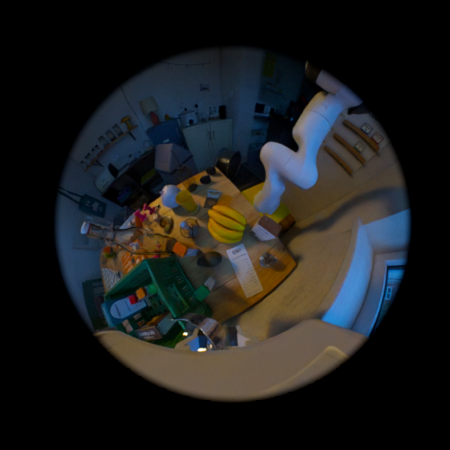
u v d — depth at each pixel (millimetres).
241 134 1011
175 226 375
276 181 334
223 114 708
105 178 403
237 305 270
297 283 252
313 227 553
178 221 383
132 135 428
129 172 637
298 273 299
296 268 340
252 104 597
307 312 124
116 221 537
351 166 248
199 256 336
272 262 282
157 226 371
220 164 1079
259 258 339
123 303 122
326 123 86
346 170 295
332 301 83
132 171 705
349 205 291
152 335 103
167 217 375
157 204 395
